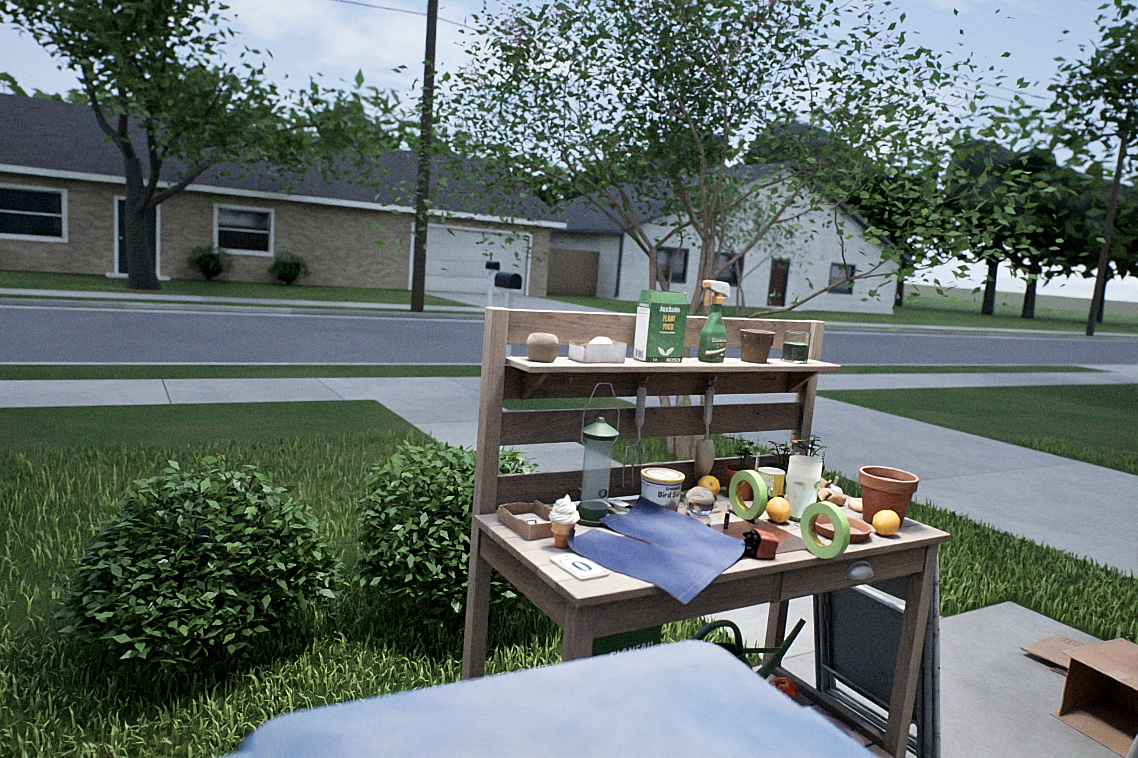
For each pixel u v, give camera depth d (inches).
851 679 104.34
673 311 82.95
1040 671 131.42
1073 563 180.97
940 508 215.00
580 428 83.97
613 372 84.87
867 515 86.02
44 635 115.47
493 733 34.41
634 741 34.66
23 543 146.46
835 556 73.52
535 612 133.84
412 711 35.83
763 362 89.82
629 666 41.49
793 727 37.10
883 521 81.58
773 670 104.93
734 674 41.71
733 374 93.46
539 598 68.78
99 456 203.75
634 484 88.87
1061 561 185.68
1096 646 118.84
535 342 75.45
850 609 101.64
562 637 127.78
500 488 80.36
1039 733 112.86
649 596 66.47
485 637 81.79
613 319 83.72
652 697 38.28
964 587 161.61
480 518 77.79
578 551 70.14
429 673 111.95
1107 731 114.51
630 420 87.08
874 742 91.16
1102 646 119.02
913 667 87.04
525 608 134.75
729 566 70.13
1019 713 117.79
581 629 63.17
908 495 84.05
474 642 81.23
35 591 127.70
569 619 63.71
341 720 34.91
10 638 115.60
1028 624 149.67
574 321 81.38
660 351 82.99
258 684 108.02
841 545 72.40
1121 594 167.71
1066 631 147.93
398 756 32.36
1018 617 152.52
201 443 226.34
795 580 75.17
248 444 226.47
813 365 92.22
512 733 34.52
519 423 80.19
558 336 80.73
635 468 88.55
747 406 95.45
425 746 33.14
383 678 112.35
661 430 89.48
